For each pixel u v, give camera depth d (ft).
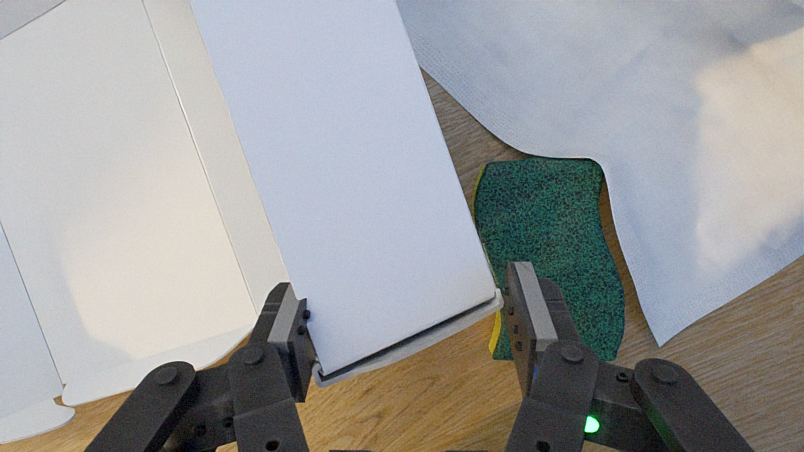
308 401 1.013
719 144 0.911
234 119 0.460
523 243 0.878
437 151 0.528
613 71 0.927
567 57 0.932
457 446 0.995
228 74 0.462
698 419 0.328
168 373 0.380
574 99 0.935
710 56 0.875
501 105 0.945
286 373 0.415
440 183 0.526
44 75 0.964
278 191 0.468
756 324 0.938
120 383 0.953
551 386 0.357
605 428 0.377
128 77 0.918
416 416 0.997
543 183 0.868
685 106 0.921
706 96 0.908
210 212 0.908
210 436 0.393
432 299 0.511
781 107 0.833
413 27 0.950
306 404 1.013
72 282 1.007
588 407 0.340
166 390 0.371
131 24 0.903
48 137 0.979
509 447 0.298
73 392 1.000
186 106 0.899
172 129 0.908
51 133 0.976
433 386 0.991
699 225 0.931
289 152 0.474
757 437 0.950
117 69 0.921
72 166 0.973
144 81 0.910
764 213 0.898
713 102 0.905
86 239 0.985
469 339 0.980
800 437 0.944
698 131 0.922
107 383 0.972
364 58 0.509
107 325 0.997
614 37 0.917
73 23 0.933
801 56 0.773
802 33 0.756
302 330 0.437
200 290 0.934
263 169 0.465
